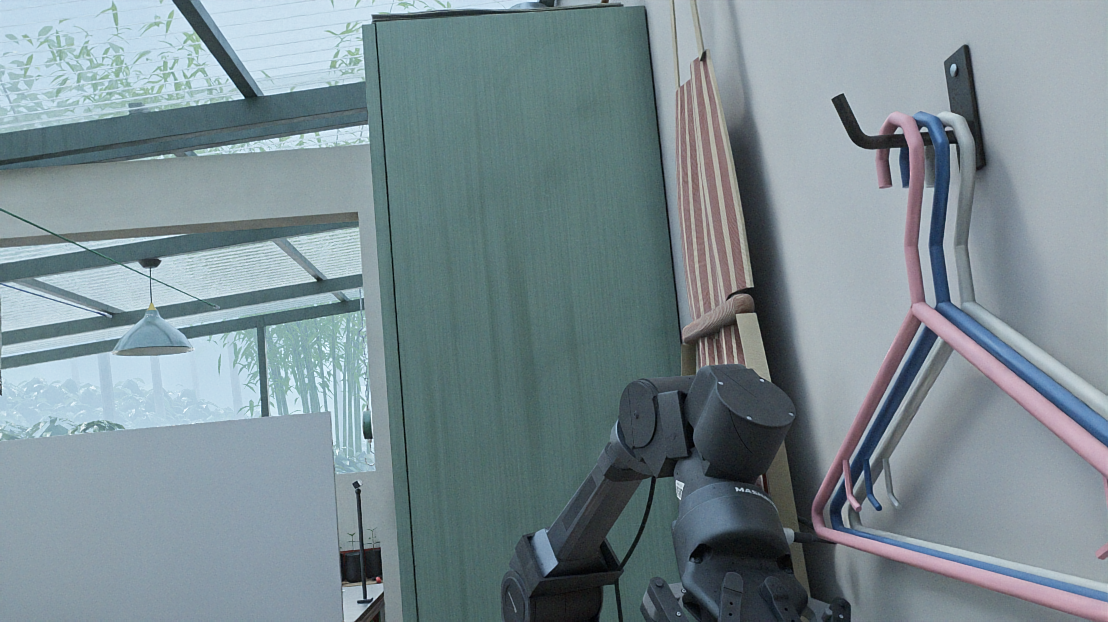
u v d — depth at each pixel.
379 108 1.292
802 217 0.752
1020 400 0.380
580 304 1.273
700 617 0.629
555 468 1.243
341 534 6.593
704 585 0.631
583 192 1.292
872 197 0.614
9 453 3.664
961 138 0.462
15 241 2.898
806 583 0.716
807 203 0.738
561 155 1.297
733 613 0.608
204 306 5.905
